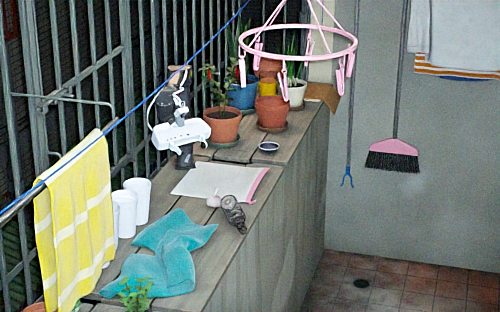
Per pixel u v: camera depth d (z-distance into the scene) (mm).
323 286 4421
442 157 4390
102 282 2633
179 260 2661
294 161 3692
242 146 3598
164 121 2870
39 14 6759
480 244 4518
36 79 2392
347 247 4734
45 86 6984
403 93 4316
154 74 3295
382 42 4245
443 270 4571
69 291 2042
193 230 2904
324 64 4370
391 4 4162
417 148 4407
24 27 2310
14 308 5609
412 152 4351
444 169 4412
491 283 4458
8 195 6542
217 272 2691
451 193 4452
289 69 3950
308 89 4228
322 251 4741
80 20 7457
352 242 4714
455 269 4582
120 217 2841
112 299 2549
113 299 2549
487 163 4339
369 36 4250
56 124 7243
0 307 5578
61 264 1985
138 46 8703
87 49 7653
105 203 2184
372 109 4391
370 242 4685
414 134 4383
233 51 3855
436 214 4519
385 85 4325
